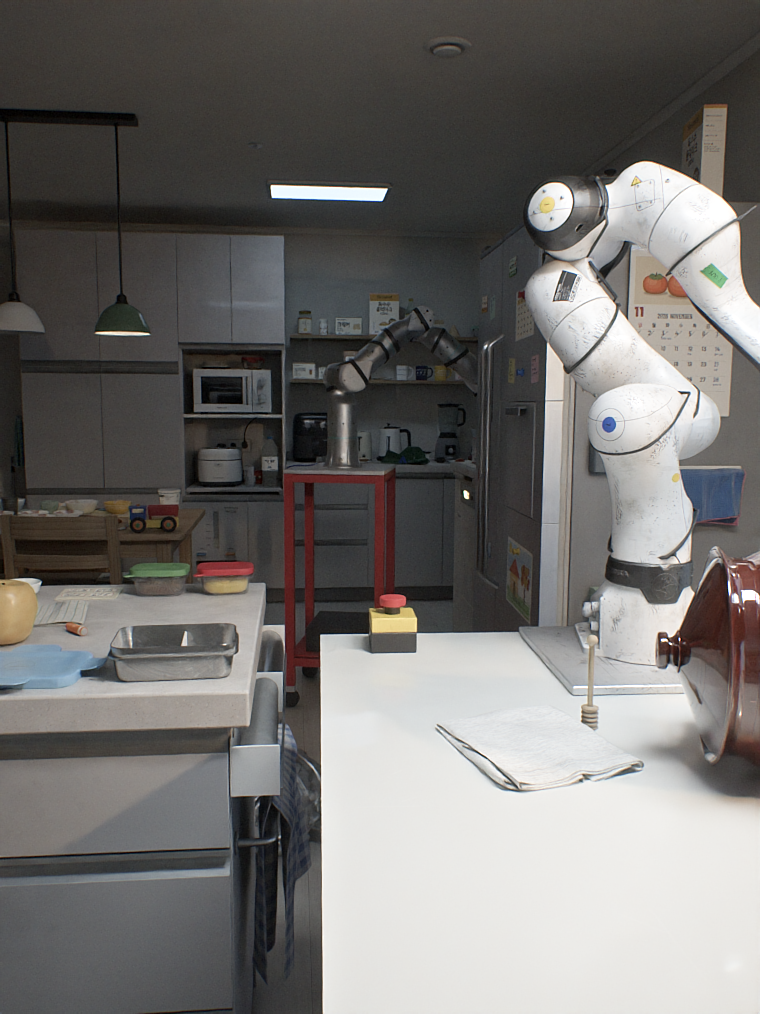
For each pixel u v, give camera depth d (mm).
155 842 1174
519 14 2547
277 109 3384
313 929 2073
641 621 1230
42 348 5082
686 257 1195
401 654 1313
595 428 1177
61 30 2676
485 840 755
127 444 5198
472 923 634
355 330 5615
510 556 2803
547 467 2432
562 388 2407
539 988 564
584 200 1223
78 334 5091
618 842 753
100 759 1152
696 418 1218
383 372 5867
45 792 1150
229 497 5297
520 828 777
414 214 5246
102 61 2918
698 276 1208
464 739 952
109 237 5040
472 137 3725
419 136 3715
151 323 5123
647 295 2383
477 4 2485
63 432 5153
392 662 1272
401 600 1327
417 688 1157
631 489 1209
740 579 844
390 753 941
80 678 1186
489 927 629
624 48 2786
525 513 2608
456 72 2996
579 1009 545
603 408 1166
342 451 3574
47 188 4661
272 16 2570
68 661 1221
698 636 862
